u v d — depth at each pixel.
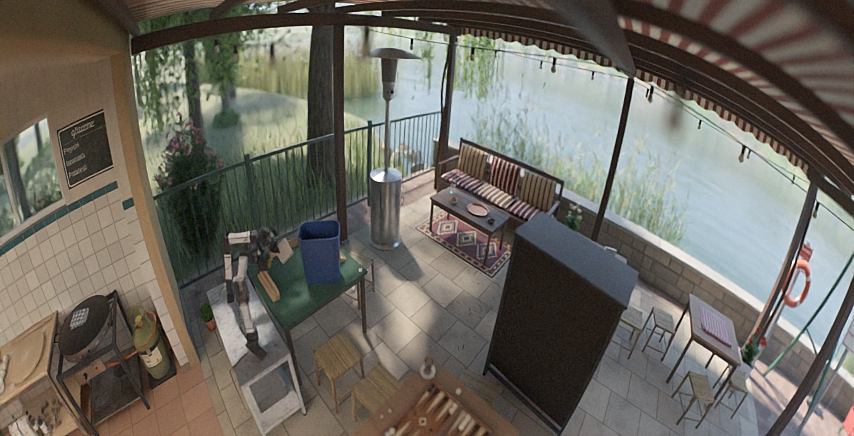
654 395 2.396
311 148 5.368
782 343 2.156
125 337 2.024
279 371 2.311
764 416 1.759
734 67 0.876
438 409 1.701
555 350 2.000
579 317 1.799
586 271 1.768
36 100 0.866
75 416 1.144
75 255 1.464
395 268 3.830
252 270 2.491
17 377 0.641
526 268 2.074
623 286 1.664
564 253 1.913
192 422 1.871
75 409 1.135
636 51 1.835
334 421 2.204
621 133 3.221
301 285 2.430
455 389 1.826
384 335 2.978
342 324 3.027
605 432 2.165
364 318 2.883
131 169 1.480
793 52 0.316
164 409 1.854
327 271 2.425
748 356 2.083
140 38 1.510
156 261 1.801
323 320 3.035
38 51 0.219
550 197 4.405
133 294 2.055
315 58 4.879
